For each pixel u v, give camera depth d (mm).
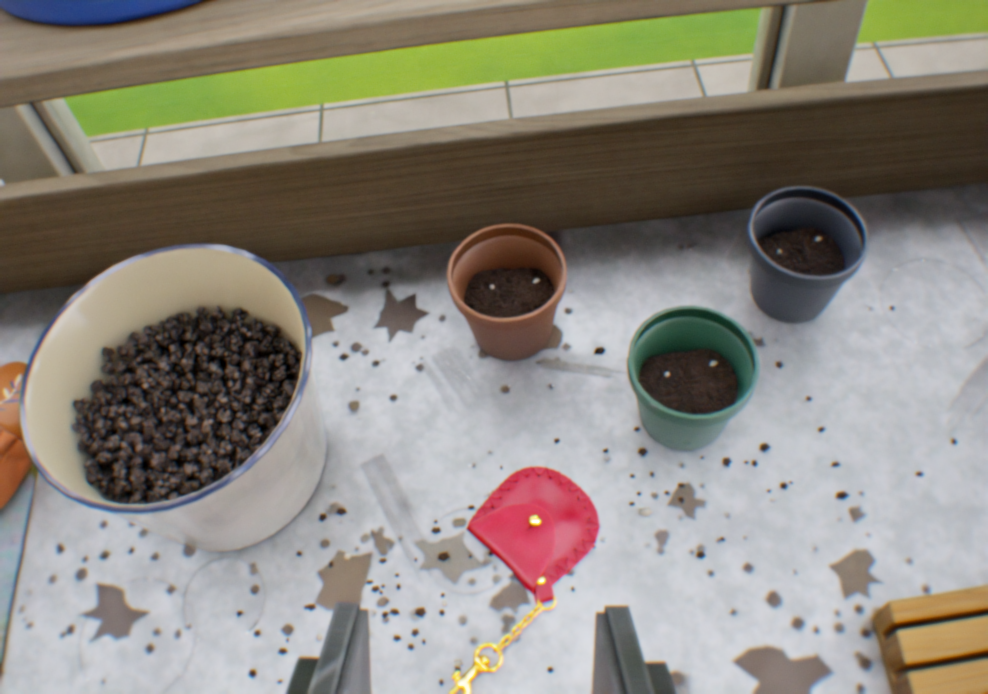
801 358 585
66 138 708
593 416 580
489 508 547
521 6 327
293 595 532
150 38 339
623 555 522
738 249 644
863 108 581
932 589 484
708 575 508
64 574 555
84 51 340
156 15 348
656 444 562
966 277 605
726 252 644
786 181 639
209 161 609
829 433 551
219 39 334
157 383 550
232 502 477
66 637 530
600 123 586
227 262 544
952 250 620
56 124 694
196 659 514
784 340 595
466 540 540
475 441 579
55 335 521
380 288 663
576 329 621
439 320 640
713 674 475
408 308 649
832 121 590
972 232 627
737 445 554
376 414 600
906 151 617
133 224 643
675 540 524
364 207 641
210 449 520
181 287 565
